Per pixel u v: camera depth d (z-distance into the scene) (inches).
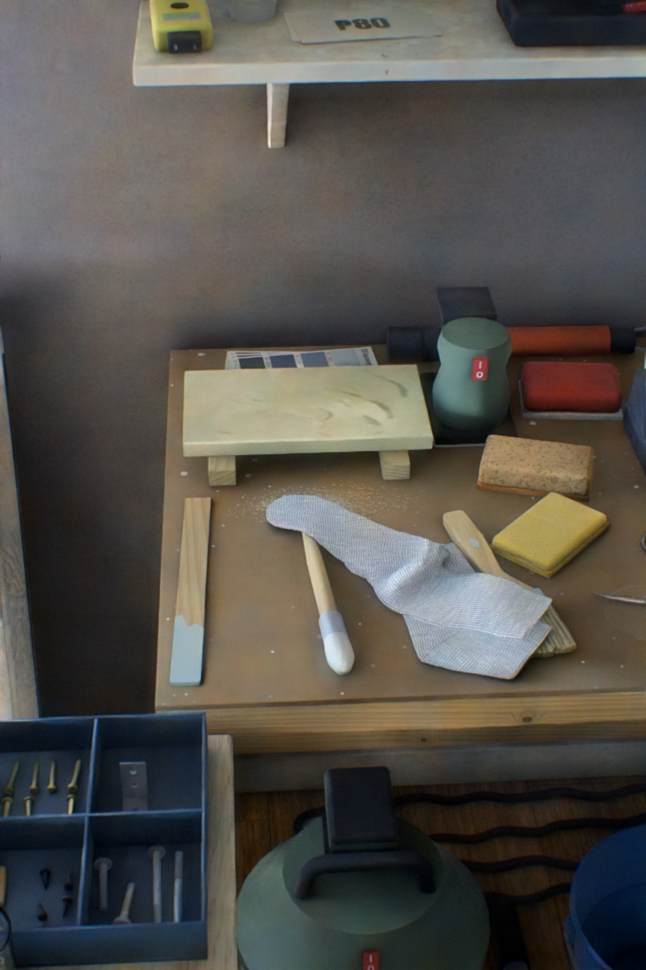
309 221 69.11
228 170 67.49
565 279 71.56
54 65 64.36
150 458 75.76
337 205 68.75
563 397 65.96
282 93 59.51
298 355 70.80
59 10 63.07
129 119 65.89
